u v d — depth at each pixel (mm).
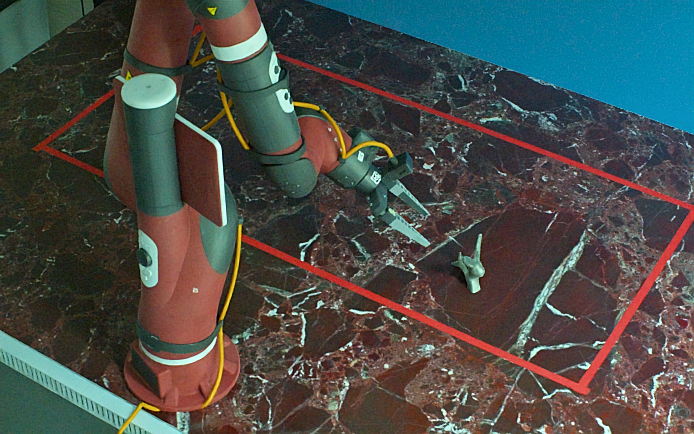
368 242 2431
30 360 2186
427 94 2818
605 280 2350
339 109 2771
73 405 2959
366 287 2333
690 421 2080
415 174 2595
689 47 2590
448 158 2637
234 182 2571
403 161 2178
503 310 2288
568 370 2173
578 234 2452
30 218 2480
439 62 2920
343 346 2217
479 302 2304
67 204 2514
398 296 2315
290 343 2221
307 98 2803
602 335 2239
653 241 2437
